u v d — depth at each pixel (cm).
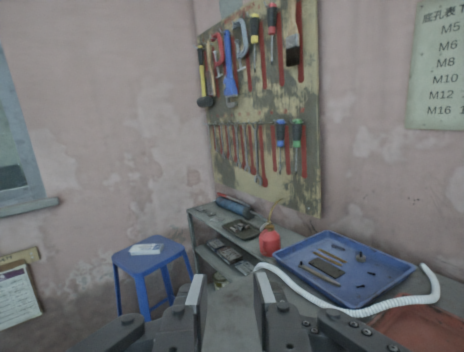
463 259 65.1
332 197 95.1
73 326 140.9
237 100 124.8
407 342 49.9
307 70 87.4
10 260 120.0
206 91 147.7
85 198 133.9
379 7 68.3
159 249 122.4
